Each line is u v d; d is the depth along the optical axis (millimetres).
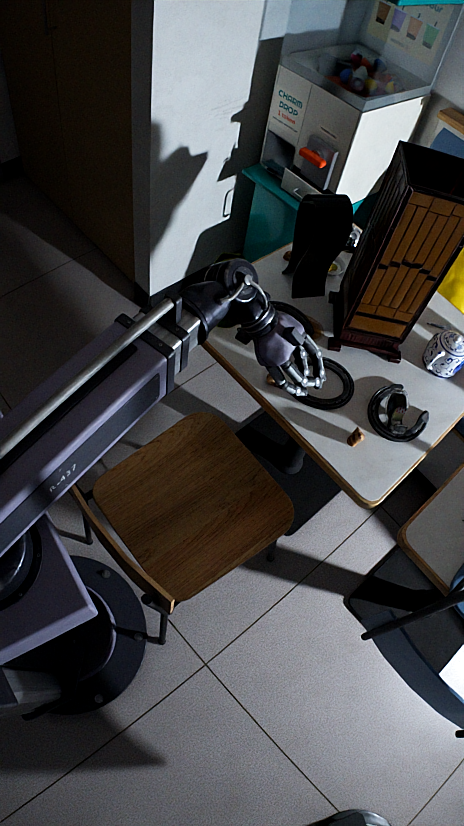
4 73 1939
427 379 1112
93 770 1266
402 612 1573
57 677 1247
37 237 2203
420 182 870
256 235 1880
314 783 1309
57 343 1935
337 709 1422
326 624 1548
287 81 1334
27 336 1936
